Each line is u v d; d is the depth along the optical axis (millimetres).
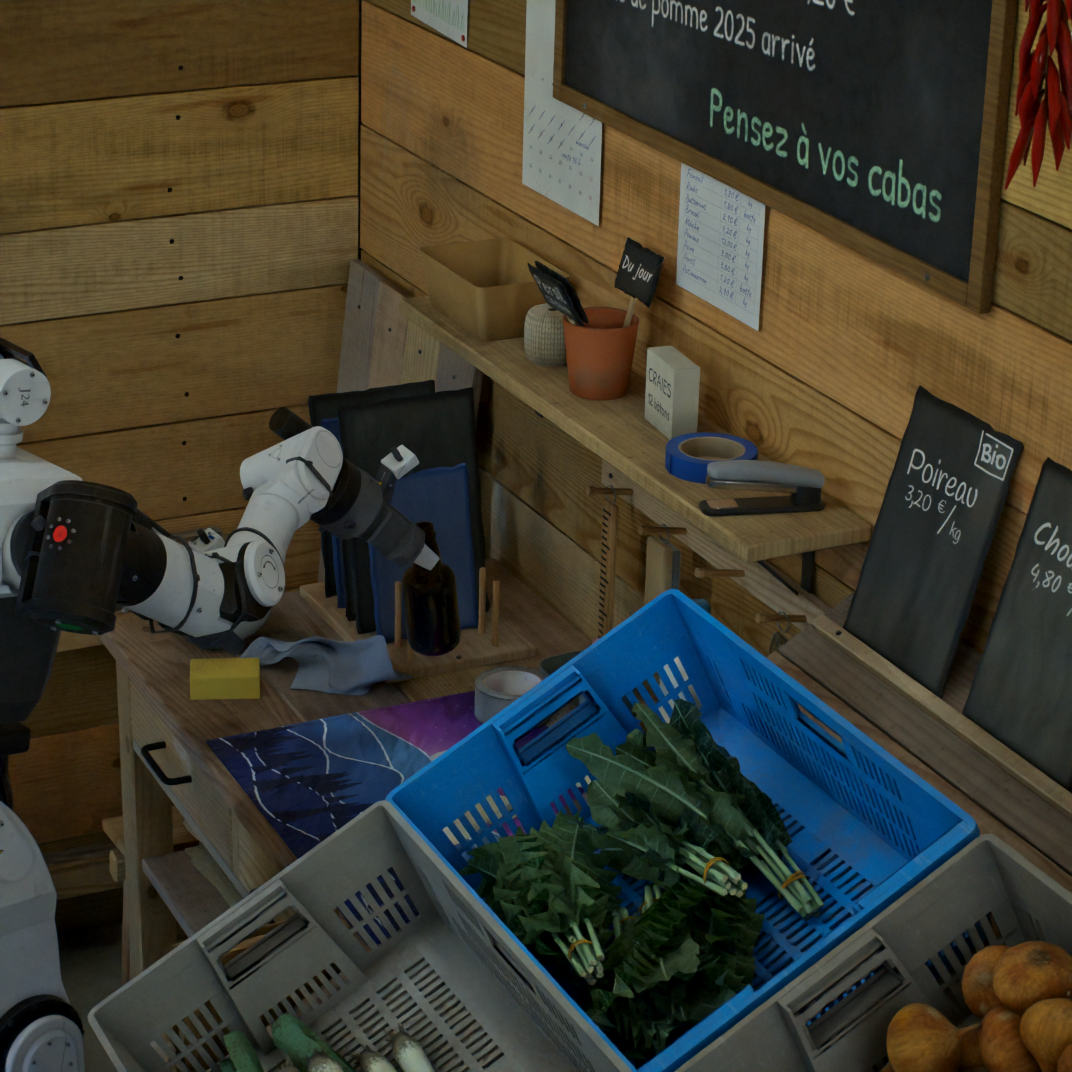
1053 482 2720
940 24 2778
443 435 3770
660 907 2639
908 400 2966
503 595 3936
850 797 2728
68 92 4092
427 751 3459
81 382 4275
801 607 3206
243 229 4305
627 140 3488
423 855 2773
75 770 4523
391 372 4237
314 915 2857
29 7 4015
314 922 2836
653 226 3458
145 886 3919
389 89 4197
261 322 4380
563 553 3859
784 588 3237
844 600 3059
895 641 2923
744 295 3255
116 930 4648
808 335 3143
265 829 3254
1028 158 2694
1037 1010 2254
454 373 4025
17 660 2940
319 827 3260
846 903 2658
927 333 2912
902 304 2949
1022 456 2781
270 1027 2911
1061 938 2375
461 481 3742
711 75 3237
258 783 3363
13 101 4057
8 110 4059
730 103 3205
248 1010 2834
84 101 4110
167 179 4217
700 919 2656
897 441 2999
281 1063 2842
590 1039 2441
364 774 3395
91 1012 2785
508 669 3583
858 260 3018
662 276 3456
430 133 4075
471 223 3982
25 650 2941
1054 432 2723
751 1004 2384
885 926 2397
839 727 2634
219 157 4243
